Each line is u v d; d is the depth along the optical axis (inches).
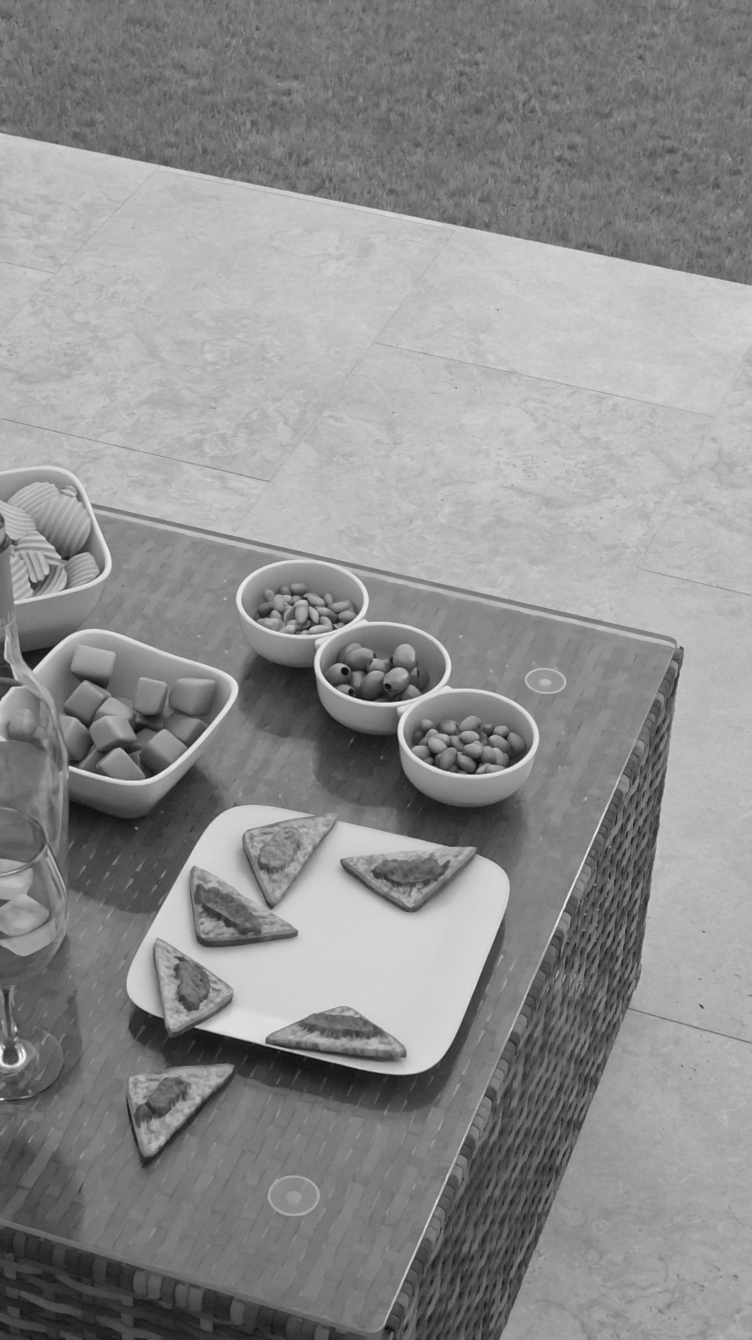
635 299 120.32
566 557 103.52
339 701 69.44
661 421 111.89
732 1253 75.60
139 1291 56.51
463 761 67.77
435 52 141.59
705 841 90.12
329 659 71.43
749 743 94.52
